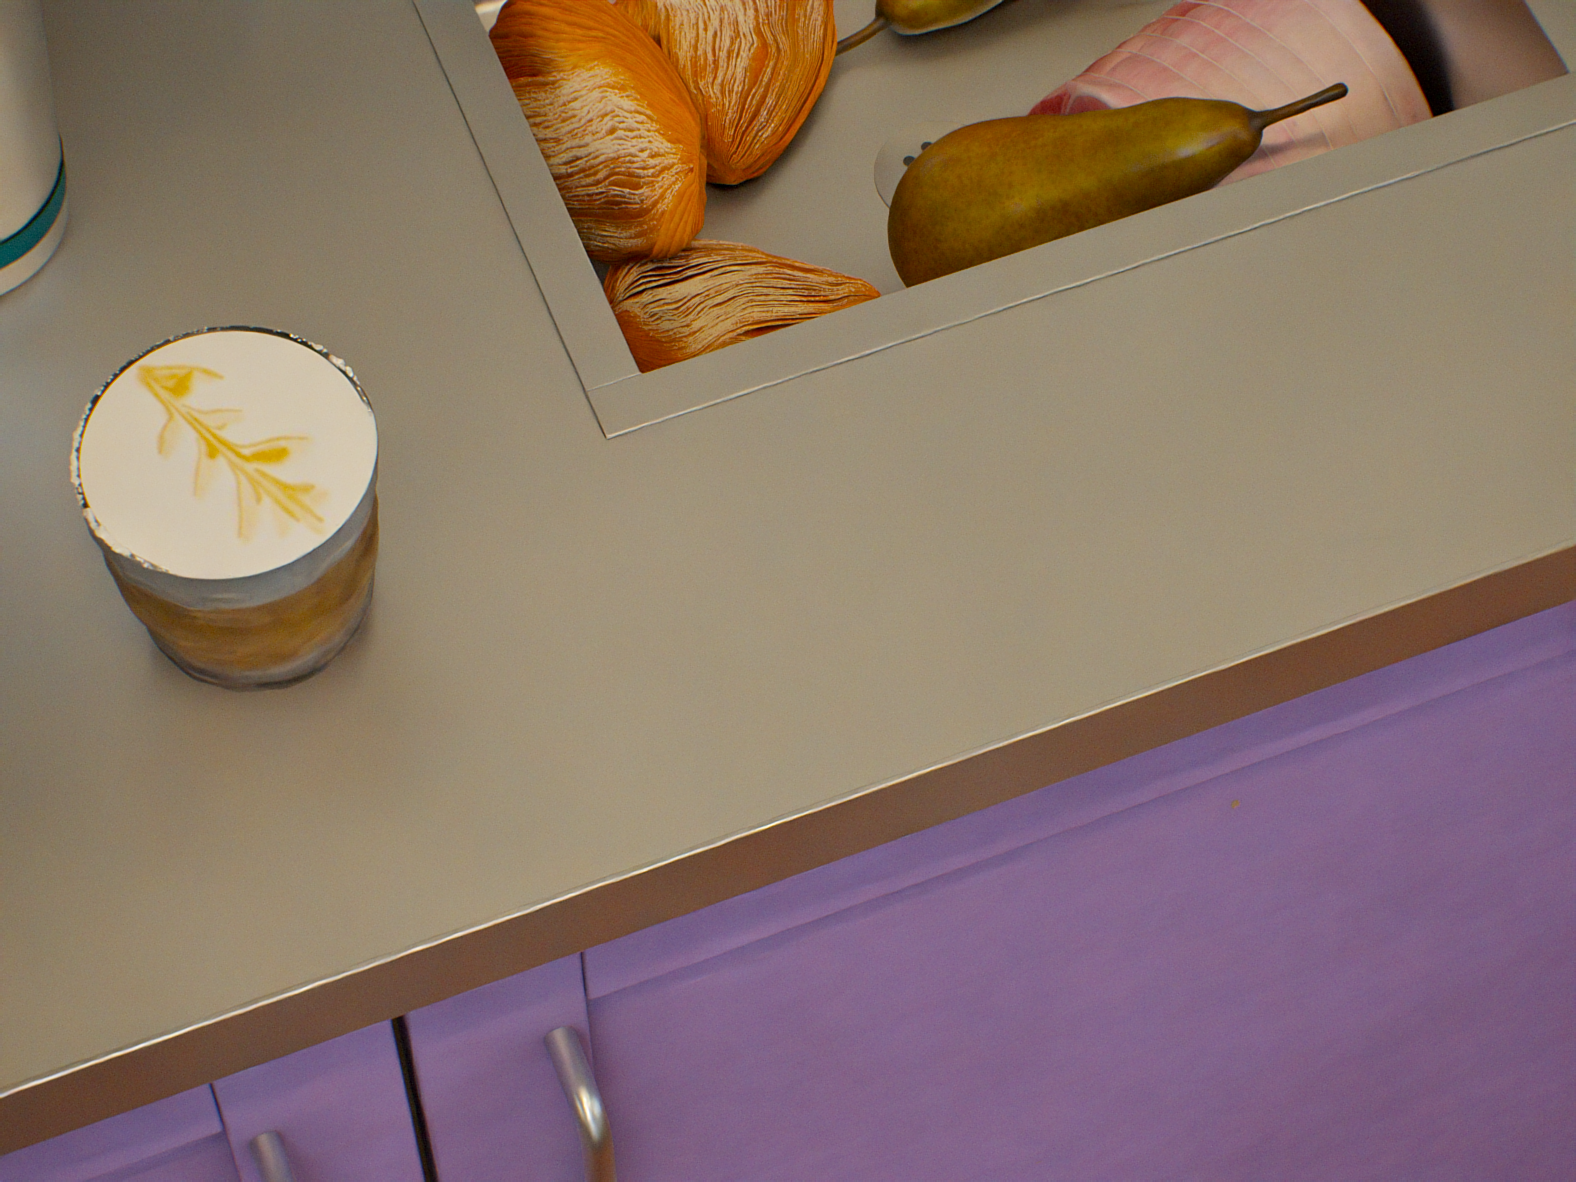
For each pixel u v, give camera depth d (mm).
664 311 1317
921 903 1217
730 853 1100
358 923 1080
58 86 1236
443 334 1185
